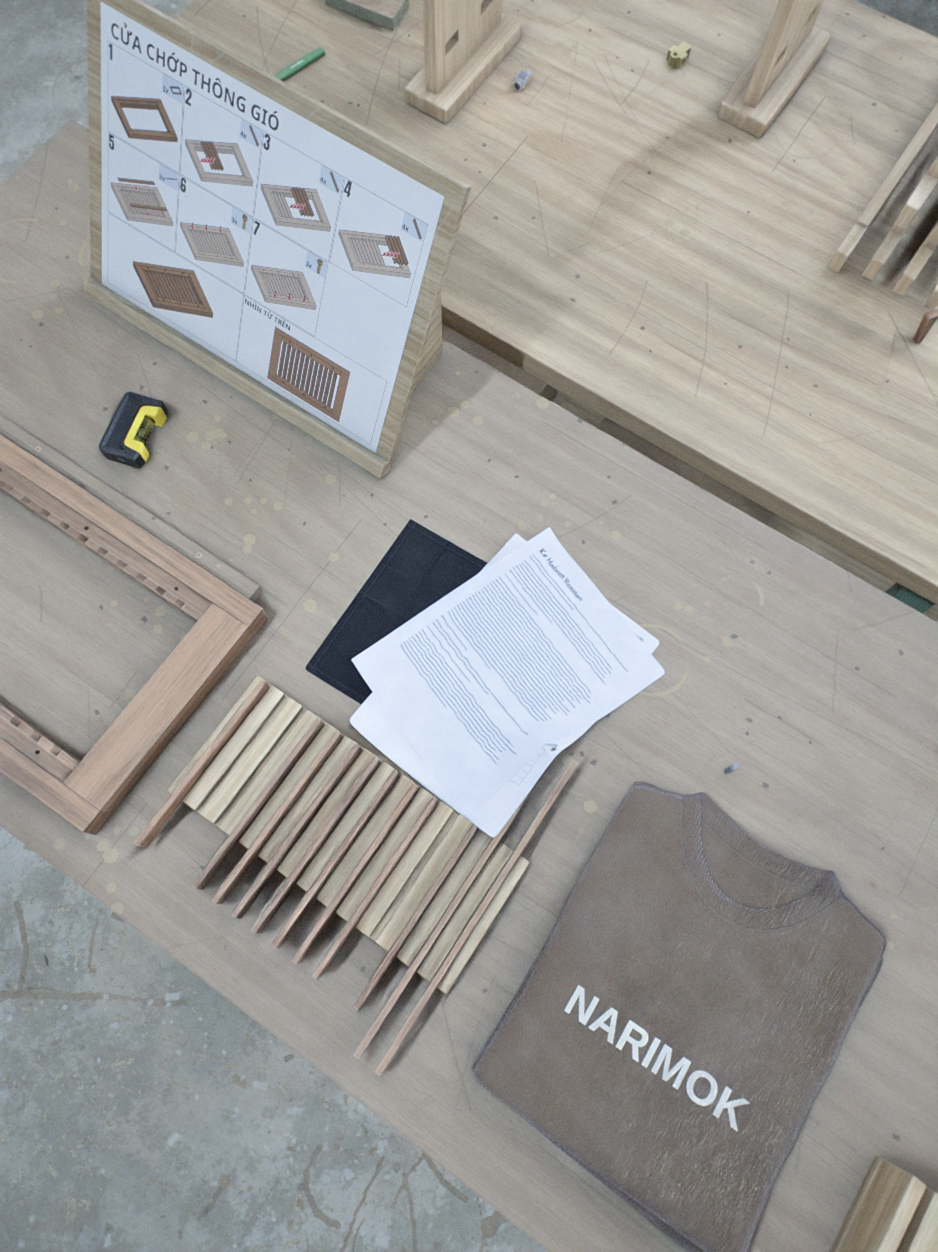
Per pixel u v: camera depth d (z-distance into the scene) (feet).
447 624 3.318
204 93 3.026
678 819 3.004
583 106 4.134
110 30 3.078
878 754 3.190
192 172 3.213
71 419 3.597
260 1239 4.915
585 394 3.702
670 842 2.979
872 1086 2.855
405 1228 4.934
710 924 2.882
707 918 2.888
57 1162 5.026
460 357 3.706
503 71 4.197
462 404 3.635
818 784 3.154
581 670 3.275
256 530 3.449
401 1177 5.009
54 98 7.462
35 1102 5.118
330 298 3.205
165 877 3.037
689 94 4.159
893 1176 2.654
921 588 3.465
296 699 3.237
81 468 3.462
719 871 2.966
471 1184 2.759
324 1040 2.882
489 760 3.135
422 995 2.925
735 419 3.621
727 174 4.015
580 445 3.579
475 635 3.313
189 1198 4.974
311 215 3.067
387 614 3.341
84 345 3.707
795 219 3.938
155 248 3.479
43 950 5.370
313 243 3.121
